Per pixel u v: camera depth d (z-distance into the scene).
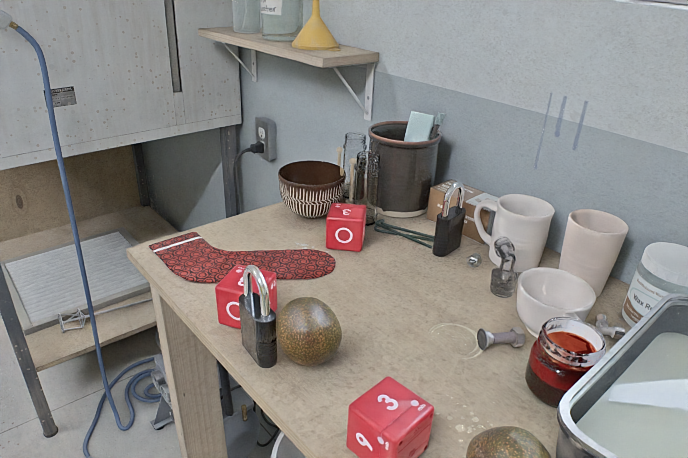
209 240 0.855
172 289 0.726
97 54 1.212
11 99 1.127
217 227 0.896
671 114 0.676
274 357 0.594
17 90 1.128
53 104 1.190
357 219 0.813
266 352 0.583
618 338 0.657
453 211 0.830
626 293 0.761
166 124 1.399
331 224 0.820
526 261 0.791
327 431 0.518
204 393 0.996
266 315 0.566
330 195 0.887
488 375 0.598
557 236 0.863
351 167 0.919
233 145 1.580
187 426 0.999
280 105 1.387
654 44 0.667
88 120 1.258
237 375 0.590
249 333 0.595
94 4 1.165
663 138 0.692
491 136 0.908
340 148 0.962
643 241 0.753
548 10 0.764
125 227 2.196
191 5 1.316
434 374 0.597
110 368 1.813
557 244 0.868
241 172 1.666
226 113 1.508
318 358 0.557
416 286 0.758
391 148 0.897
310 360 0.555
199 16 1.342
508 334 0.635
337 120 1.221
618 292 0.762
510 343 0.650
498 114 0.884
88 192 2.252
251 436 1.348
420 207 0.958
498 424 0.533
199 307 0.692
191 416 0.996
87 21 1.169
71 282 1.793
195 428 1.016
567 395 0.437
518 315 0.704
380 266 0.804
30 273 1.833
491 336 0.630
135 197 2.411
